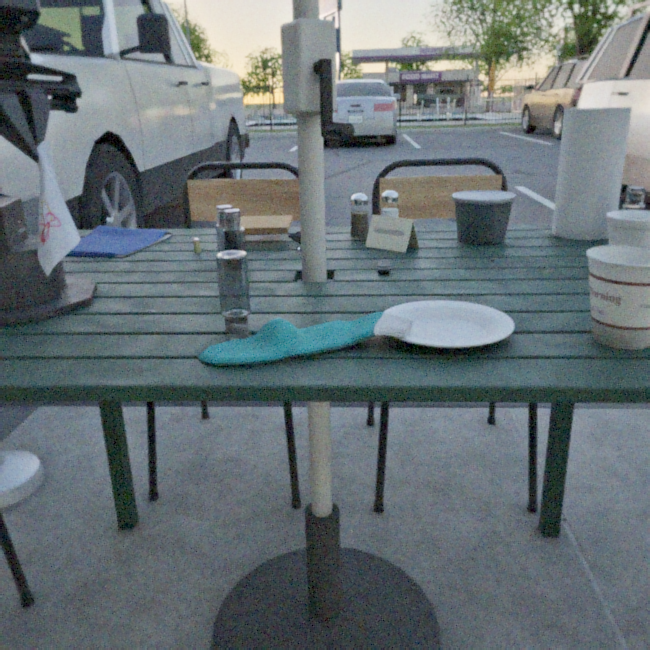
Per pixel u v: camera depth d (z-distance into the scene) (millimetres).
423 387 589
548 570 1382
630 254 693
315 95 853
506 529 1514
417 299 842
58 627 1271
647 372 604
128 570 1417
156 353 683
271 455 1857
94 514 1614
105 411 1446
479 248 1115
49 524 1582
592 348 664
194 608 1305
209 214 1840
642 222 858
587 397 581
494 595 1317
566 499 1621
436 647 1141
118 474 1502
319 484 1079
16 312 802
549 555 1427
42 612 1310
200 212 1838
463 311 758
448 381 596
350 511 1595
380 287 900
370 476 1740
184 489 1706
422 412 2085
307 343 670
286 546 1476
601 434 1924
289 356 650
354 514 1583
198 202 1828
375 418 2055
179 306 841
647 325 645
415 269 997
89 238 1252
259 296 881
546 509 1461
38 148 697
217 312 814
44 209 693
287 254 1111
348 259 1064
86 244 1205
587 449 1845
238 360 640
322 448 1056
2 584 1390
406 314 754
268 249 1155
